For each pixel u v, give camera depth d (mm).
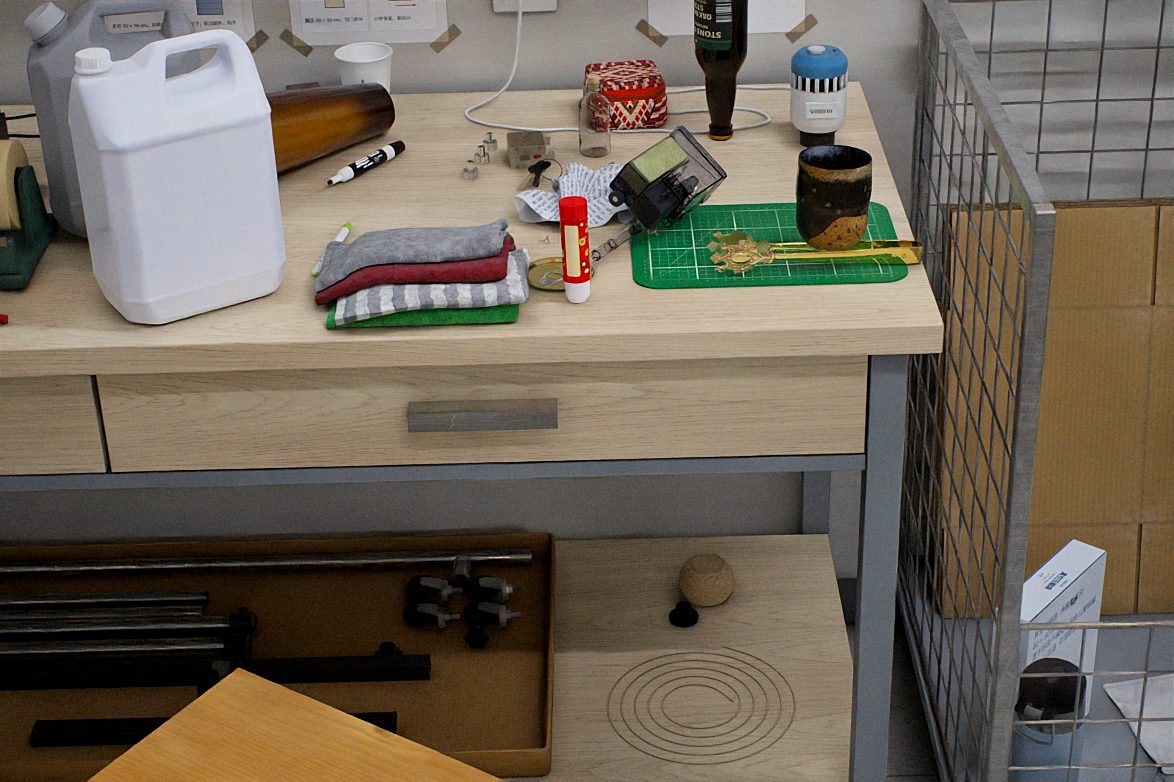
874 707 2358
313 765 1665
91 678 2691
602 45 2721
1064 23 2706
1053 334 2788
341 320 2090
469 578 2874
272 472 2209
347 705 2650
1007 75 2741
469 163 2456
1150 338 2788
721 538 2987
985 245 2751
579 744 2572
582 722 2612
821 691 2655
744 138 2555
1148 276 2762
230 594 2886
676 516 3080
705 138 2559
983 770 2379
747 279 2185
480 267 2126
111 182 2039
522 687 2673
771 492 3060
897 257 2202
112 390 2157
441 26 2707
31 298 2202
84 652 2742
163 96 2044
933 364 2662
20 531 3093
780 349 2098
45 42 2238
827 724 2593
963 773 2613
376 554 2922
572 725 2607
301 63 2733
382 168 2502
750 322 2100
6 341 2112
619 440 2187
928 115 2660
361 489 3057
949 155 2730
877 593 2281
